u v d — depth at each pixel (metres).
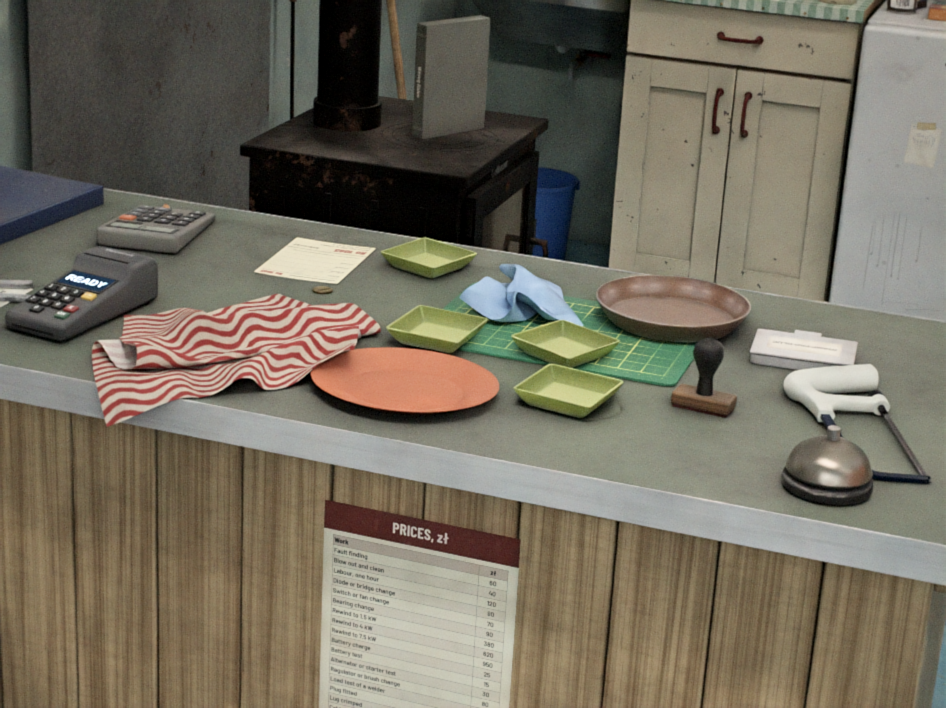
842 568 1.754
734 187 4.913
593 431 1.859
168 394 1.881
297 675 2.002
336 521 1.919
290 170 3.517
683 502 1.731
